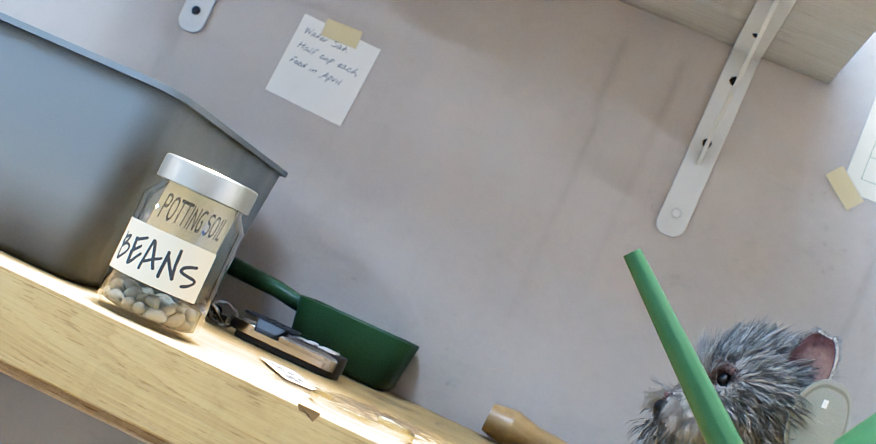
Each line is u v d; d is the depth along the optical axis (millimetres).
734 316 1013
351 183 1063
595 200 1037
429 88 1065
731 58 1035
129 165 730
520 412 994
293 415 643
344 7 1082
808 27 917
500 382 1029
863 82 1023
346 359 895
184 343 683
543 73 1055
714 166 1029
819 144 1021
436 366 1037
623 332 1022
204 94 1088
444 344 1038
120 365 657
